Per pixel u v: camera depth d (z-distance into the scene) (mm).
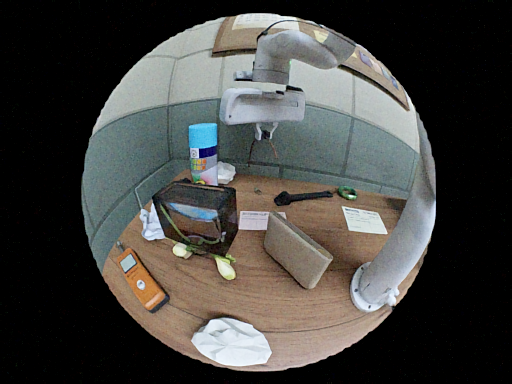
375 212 400
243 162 552
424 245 68
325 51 151
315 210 403
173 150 555
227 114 261
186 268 227
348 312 153
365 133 431
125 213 318
